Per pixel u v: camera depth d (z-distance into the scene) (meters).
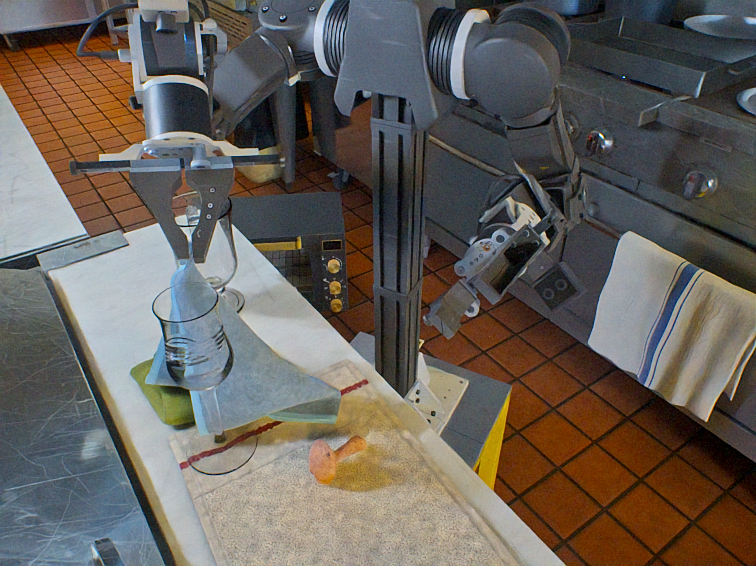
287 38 0.777
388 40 0.712
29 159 1.203
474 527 0.493
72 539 0.446
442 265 2.405
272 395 0.546
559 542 1.456
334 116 2.565
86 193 2.916
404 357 1.040
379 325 1.027
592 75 1.463
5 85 4.224
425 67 0.710
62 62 4.658
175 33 0.480
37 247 0.942
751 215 1.232
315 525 0.495
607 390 1.855
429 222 2.186
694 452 1.666
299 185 2.971
